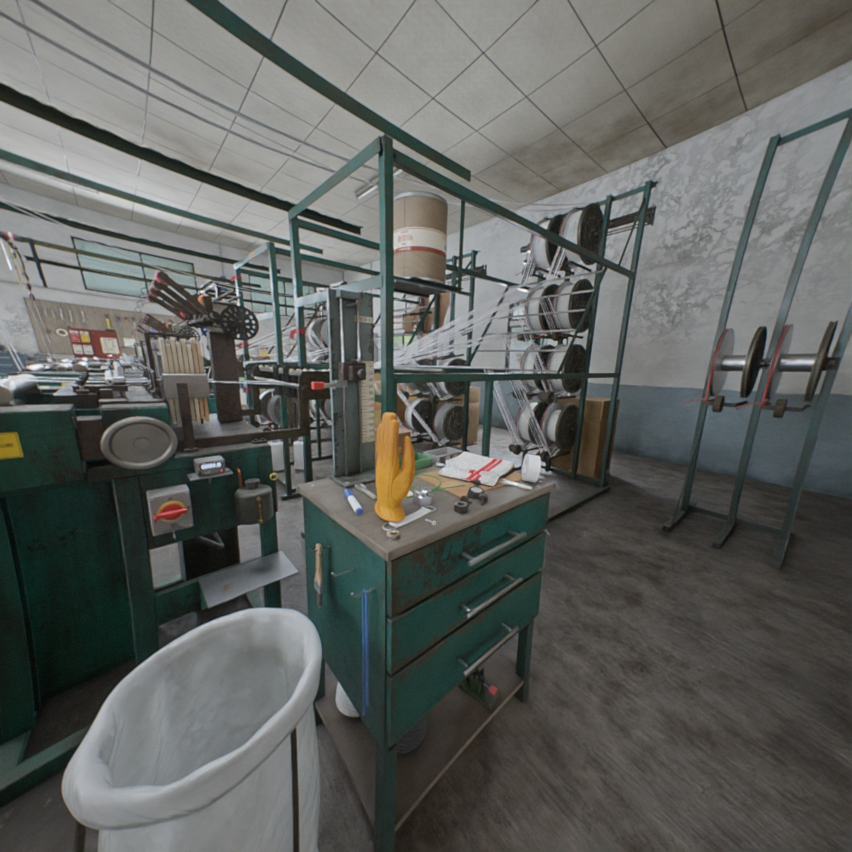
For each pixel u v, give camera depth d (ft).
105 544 4.144
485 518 2.779
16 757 3.585
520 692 4.004
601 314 15.336
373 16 8.677
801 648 5.136
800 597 6.212
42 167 5.935
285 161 14.432
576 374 8.084
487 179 15.082
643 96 10.839
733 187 12.042
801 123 11.074
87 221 21.425
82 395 3.343
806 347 11.225
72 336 16.562
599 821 3.140
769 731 4.000
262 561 4.208
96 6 9.488
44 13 9.978
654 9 8.615
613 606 5.619
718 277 12.443
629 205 14.158
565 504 9.553
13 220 20.012
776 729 4.031
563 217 10.335
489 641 3.192
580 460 11.841
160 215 21.129
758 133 11.631
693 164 12.702
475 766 3.419
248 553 6.766
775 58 10.129
